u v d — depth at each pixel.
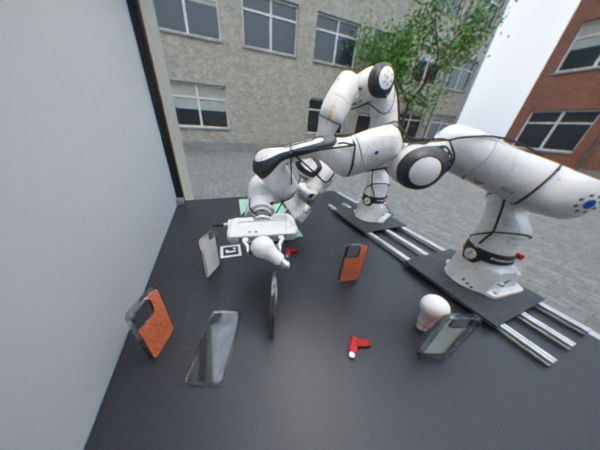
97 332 0.352
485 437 0.326
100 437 0.301
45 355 0.252
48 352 0.257
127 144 0.585
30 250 0.252
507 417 0.352
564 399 0.381
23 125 0.265
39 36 0.311
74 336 0.301
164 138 0.994
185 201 1.196
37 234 0.264
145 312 0.500
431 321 0.458
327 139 0.497
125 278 0.472
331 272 0.683
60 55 0.353
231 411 0.338
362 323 0.509
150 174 0.754
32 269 0.251
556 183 0.410
